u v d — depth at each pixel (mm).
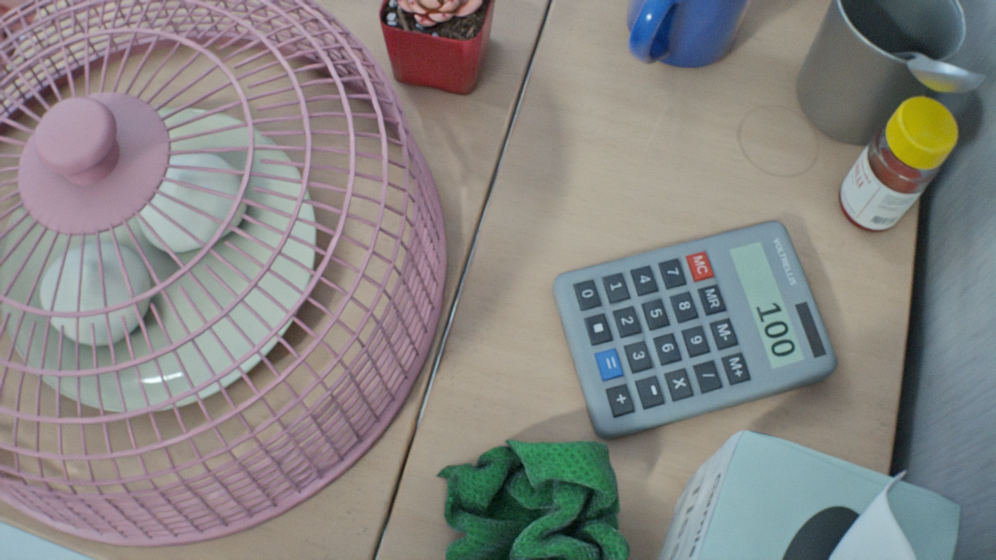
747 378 534
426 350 548
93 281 524
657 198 599
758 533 396
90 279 523
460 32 574
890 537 353
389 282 573
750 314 551
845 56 554
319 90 625
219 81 627
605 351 543
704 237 590
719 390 534
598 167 607
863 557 363
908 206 560
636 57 588
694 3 571
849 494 404
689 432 541
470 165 605
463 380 550
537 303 570
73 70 620
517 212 593
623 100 627
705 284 559
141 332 550
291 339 557
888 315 572
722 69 640
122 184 448
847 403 549
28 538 1197
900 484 406
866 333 567
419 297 520
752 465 408
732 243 568
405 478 527
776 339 544
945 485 489
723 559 392
